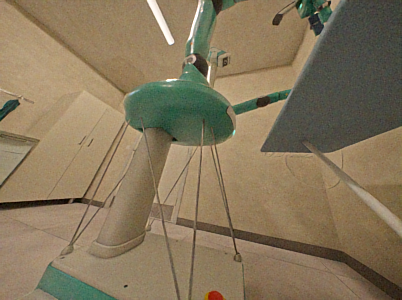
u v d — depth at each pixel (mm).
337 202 867
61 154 1414
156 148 541
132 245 419
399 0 148
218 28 1447
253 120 1482
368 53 205
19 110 1431
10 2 1360
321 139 538
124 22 1479
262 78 1767
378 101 302
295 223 946
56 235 773
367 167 667
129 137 1986
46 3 1378
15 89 1403
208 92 378
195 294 270
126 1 1299
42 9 1433
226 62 814
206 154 1445
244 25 1397
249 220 1035
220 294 268
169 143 634
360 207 701
